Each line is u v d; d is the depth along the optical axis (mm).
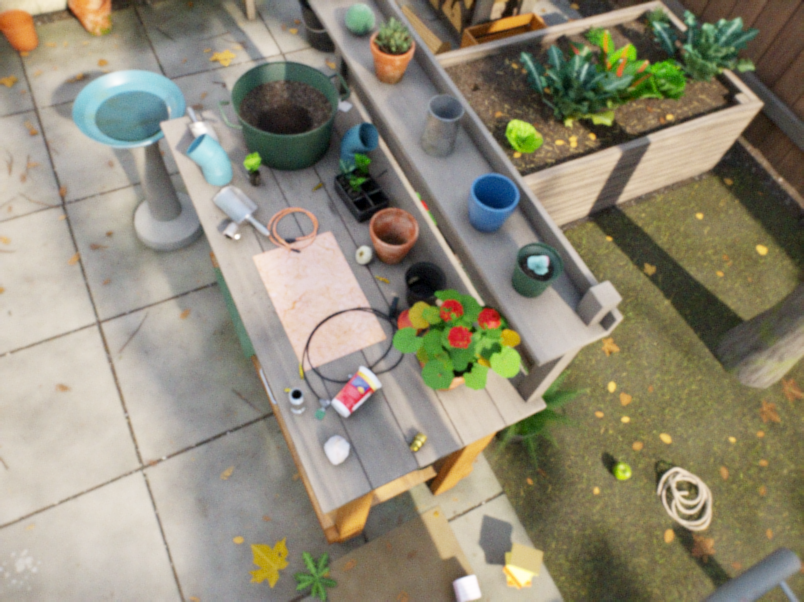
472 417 1511
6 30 2980
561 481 2335
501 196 1270
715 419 2542
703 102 2921
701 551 2261
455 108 1321
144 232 2608
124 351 2388
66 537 2044
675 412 2536
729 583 742
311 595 2045
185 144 1830
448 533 2193
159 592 1997
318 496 1375
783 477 2450
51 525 2057
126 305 2485
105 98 2194
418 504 2233
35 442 2182
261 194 1772
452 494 2265
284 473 2231
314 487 1384
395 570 2111
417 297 1560
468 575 2131
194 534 2095
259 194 1771
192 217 2659
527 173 2560
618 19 3123
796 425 2573
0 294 2444
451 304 1280
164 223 2598
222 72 3202
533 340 1158
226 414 2313
